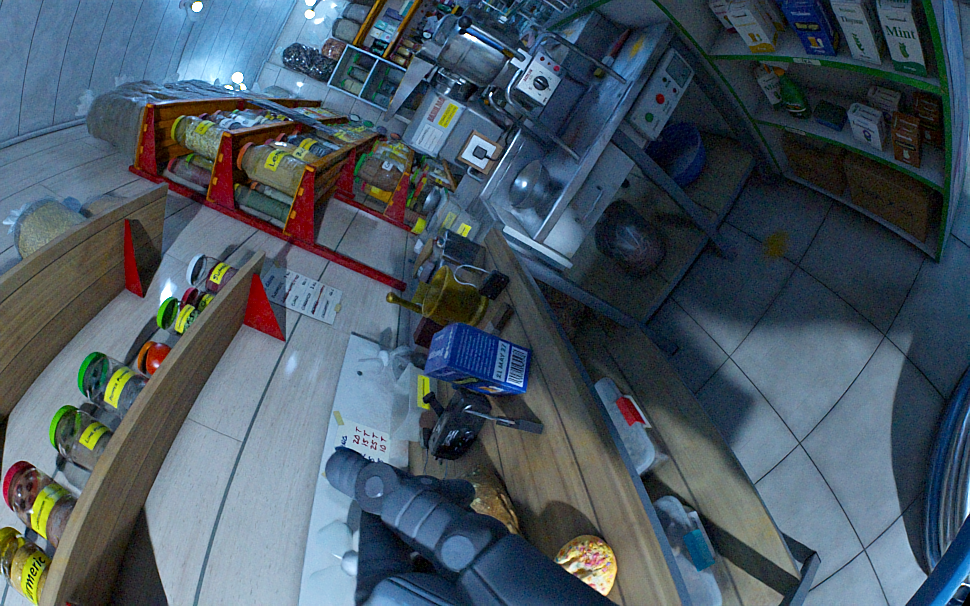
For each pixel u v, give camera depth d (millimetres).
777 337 715
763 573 305
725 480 508
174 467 424
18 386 248
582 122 836
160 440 394
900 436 229
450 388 679
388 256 1587
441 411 534
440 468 572
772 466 575
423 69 918
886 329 356
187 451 465
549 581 75
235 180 1283
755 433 675
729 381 834
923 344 224
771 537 338
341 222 1629
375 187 2058
